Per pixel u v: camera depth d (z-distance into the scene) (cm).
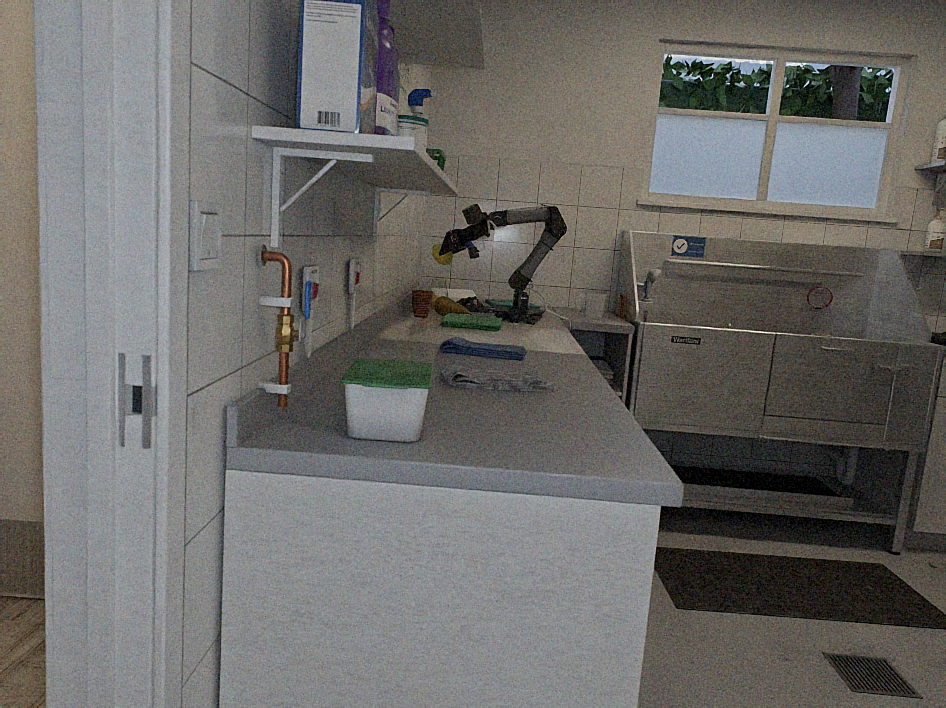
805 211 357.3
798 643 241.2
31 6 203.8
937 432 315.4
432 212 365.7
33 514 227.5
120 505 87.4
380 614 110.1
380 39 132.5
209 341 99.3
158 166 81.7
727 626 248.3
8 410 222.5
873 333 356.0
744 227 361.7
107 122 79.3
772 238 362.1
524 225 365.2
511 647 110.2
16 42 205.5
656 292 365.2
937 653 242.2
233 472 107.4
